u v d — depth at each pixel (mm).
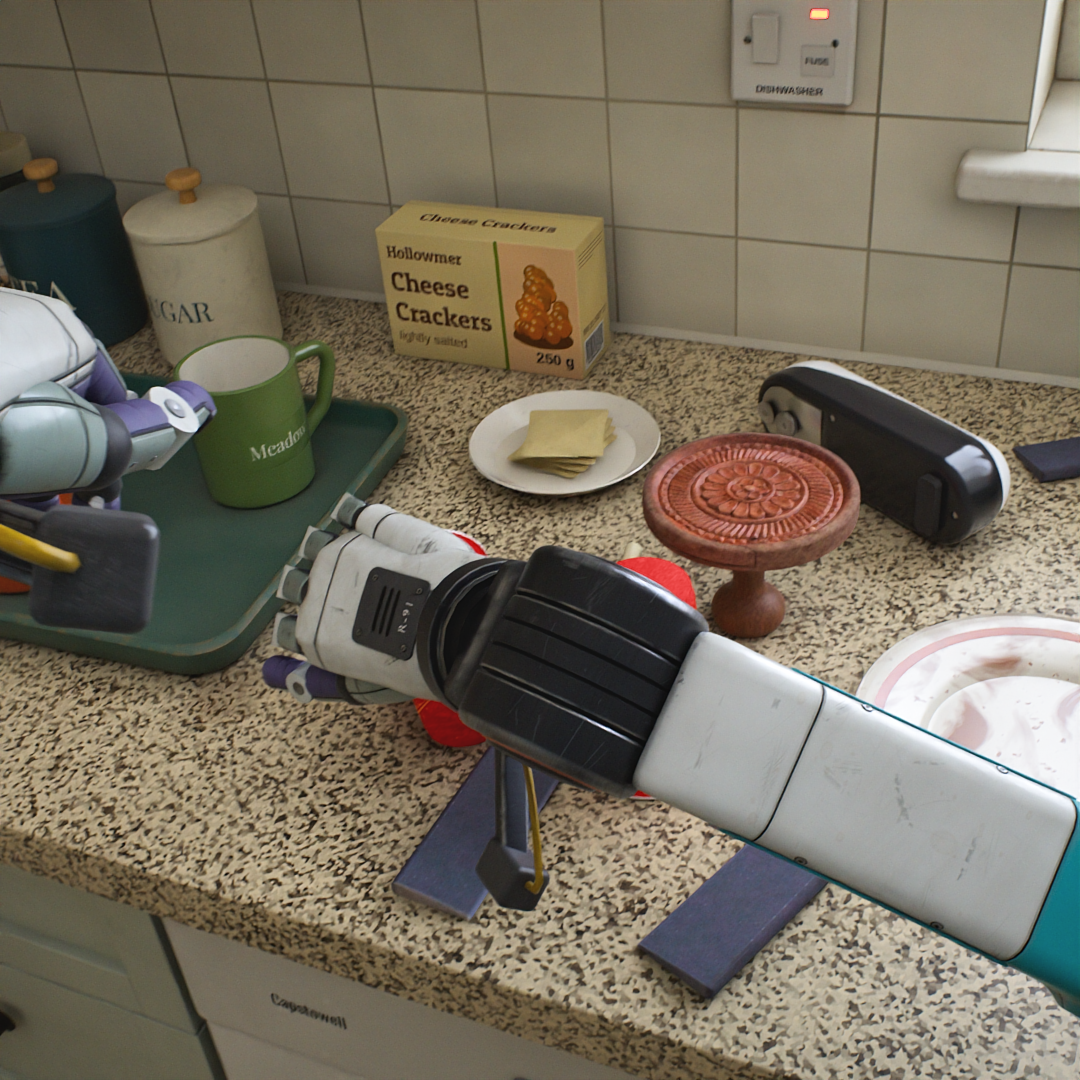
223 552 897
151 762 754
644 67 982
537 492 907
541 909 650
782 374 914
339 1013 728
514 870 513
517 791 534
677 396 1025
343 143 1124
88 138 1230
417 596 560
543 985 616
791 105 956
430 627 526
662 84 984
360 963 657
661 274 1075
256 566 881
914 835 444
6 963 884
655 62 977
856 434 868
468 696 472
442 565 566
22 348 312
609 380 1054
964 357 1013
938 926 443
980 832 443
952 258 973
